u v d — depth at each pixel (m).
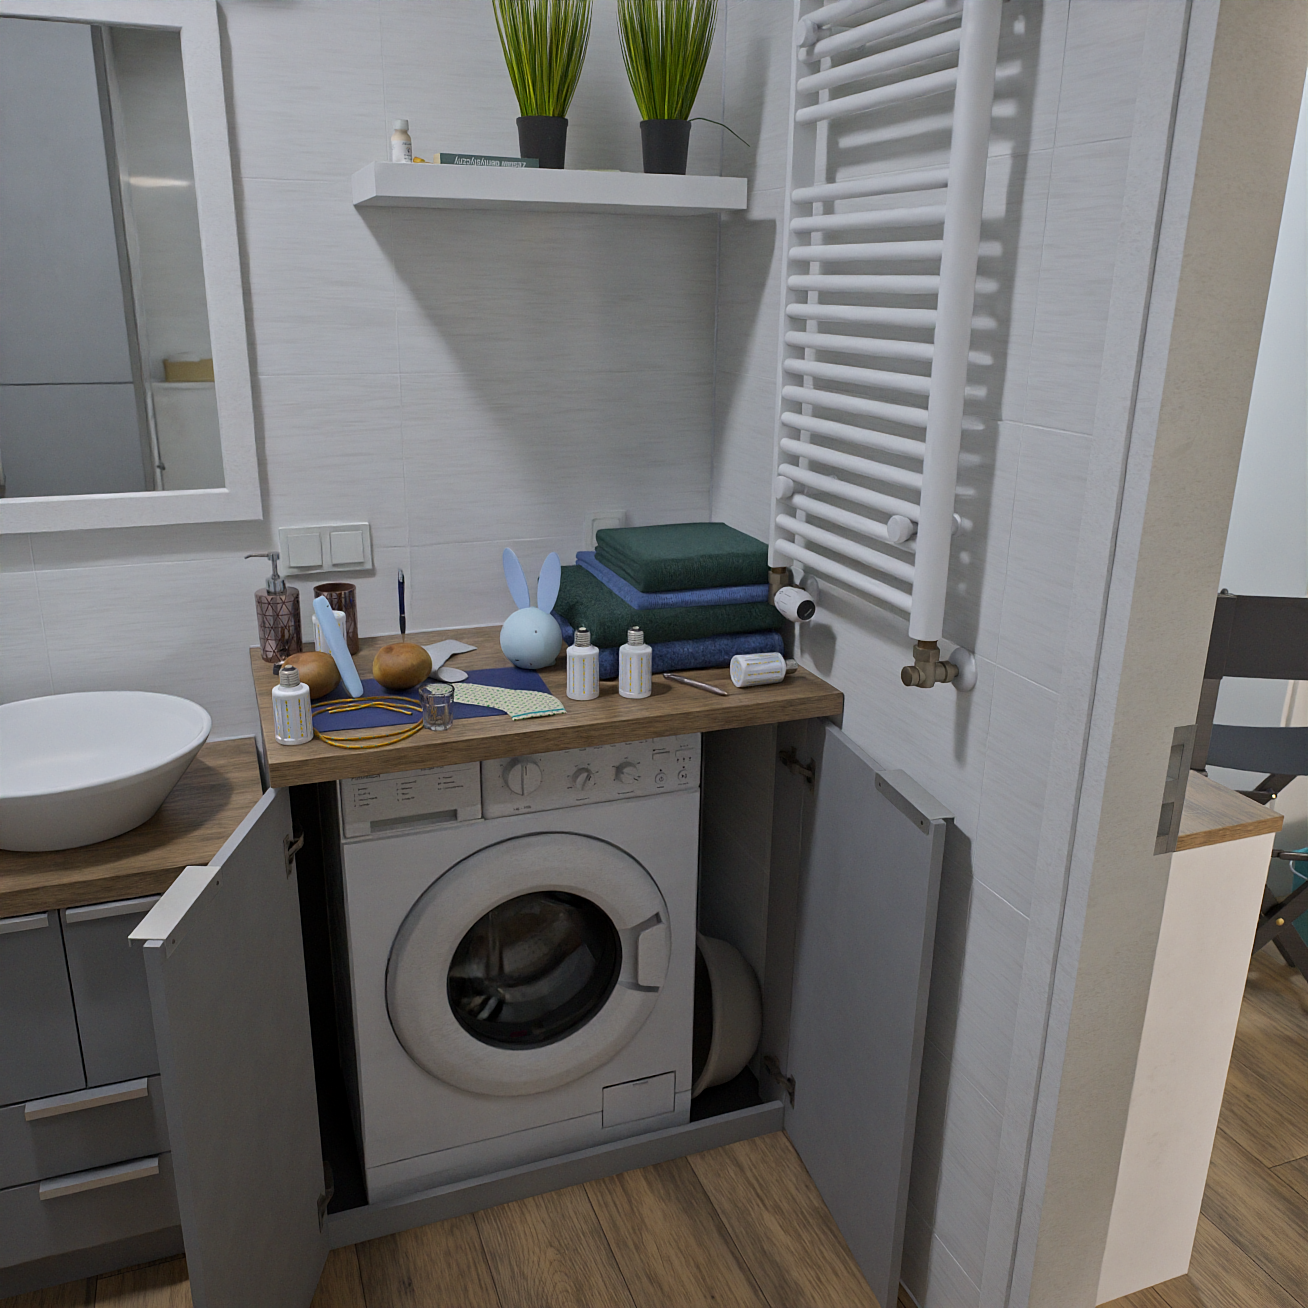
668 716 1.742
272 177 1.828
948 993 1.651
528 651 1.885
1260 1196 2.041
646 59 1.815
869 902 1.738
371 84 1.839
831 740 1.837
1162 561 1.236
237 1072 1.459
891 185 1.452
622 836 1.920
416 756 1.617
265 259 1.859
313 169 1.845
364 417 1.985
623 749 1.869
